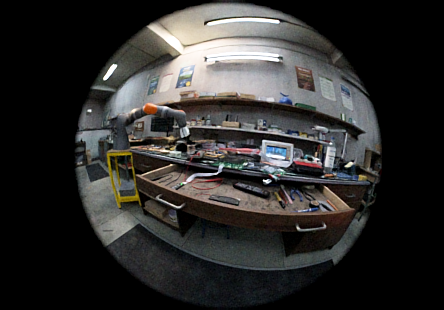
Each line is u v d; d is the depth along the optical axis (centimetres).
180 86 160.0
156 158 71.4
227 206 30.6
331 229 47.9
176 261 54.4
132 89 195.5
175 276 39.5
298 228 23.5
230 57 124.4
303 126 127.5
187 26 85.3
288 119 131.6
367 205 55.8
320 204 35.9
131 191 102.5
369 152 80.2
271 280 40.8
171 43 109.8
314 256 51.5
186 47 145.1
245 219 29.6
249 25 87.3
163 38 87.8
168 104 146.3
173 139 120.0
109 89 189.6
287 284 32.4
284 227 27.1
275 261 60.2
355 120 88.2
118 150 86.5
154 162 73.5
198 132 163.9
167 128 174.9
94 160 192.7
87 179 93.0
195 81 152.9
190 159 63.2
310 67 104.9
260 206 38.7
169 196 35.3
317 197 42.8
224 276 48.2
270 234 96.3
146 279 24.8
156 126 182.6
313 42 74.8
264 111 137.8
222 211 30.9
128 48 80.0
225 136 155.3
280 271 48.0
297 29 63.2
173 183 49.9
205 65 144.6
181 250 67.5
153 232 77.1
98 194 83.0
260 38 113.3
